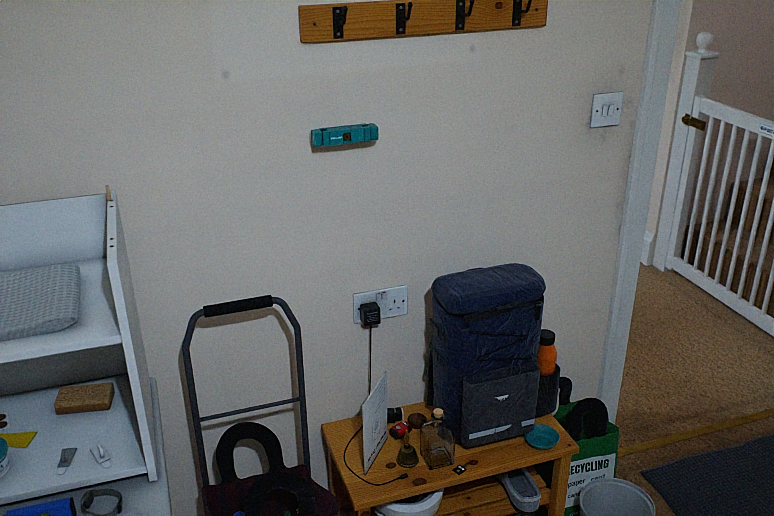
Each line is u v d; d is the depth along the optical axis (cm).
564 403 232.1
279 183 171.7
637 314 343.4
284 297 184.6
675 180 360.3
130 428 154.2
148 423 143.7
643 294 359.8
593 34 182.2
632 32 185.5
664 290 363.2
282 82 162.3
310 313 188.9
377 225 184.7
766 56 355.5
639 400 286.8
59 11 142.7
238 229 173.2
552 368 196.7
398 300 194.9
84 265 155.1
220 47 155.1
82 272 152.3
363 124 168.7
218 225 171.2
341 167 175.1
